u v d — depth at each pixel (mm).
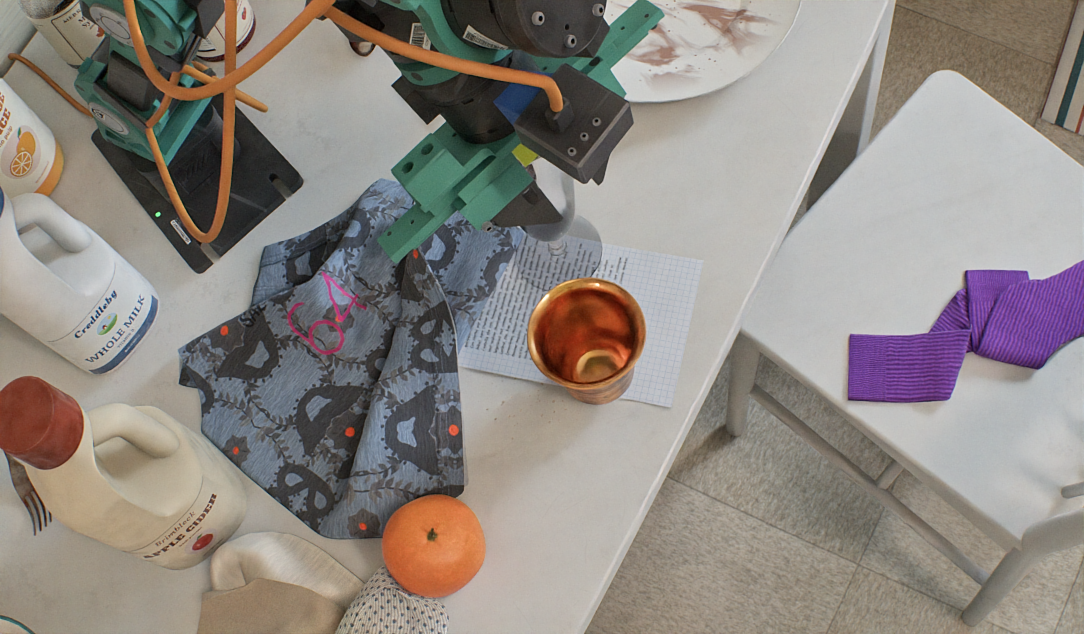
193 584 844
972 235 1186
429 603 803
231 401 898
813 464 1562
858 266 1191
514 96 556
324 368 898
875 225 1208
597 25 492
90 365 901
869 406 1126
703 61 960
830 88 947
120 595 847
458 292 898
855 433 1571
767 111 946
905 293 1170
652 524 1560
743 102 953
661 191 929
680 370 863
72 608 847
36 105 1073
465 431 867
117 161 1012
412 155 582
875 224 1208
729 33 973
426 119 575
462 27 485
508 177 608
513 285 912
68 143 1045
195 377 903
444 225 935
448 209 612
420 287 887
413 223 616
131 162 928
